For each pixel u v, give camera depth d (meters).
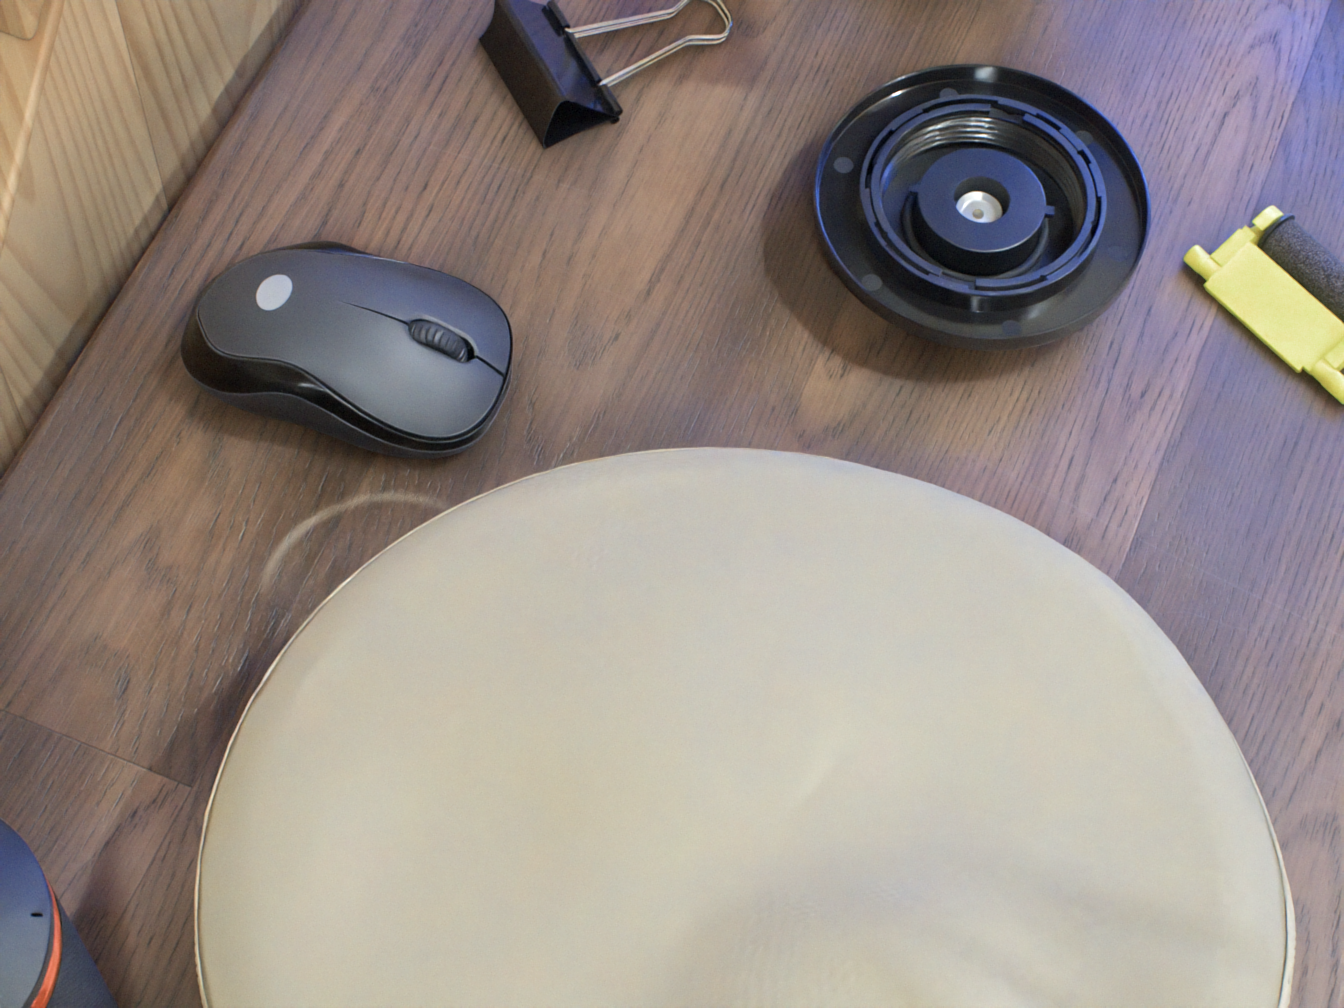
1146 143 0.810
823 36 0.826
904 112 0.787
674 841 0.570
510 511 0.651
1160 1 0.839
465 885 0.578
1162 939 0.539
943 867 0.553
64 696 0.702
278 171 0.792
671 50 0.818
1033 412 0.759
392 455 0.738
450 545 0.645
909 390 0.762
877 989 0.526
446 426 0.727
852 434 0.753
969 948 0.530
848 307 0.775
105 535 0.727
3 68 0.742
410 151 0.797
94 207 0.809
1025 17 0.834
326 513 0.733
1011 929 0.536
